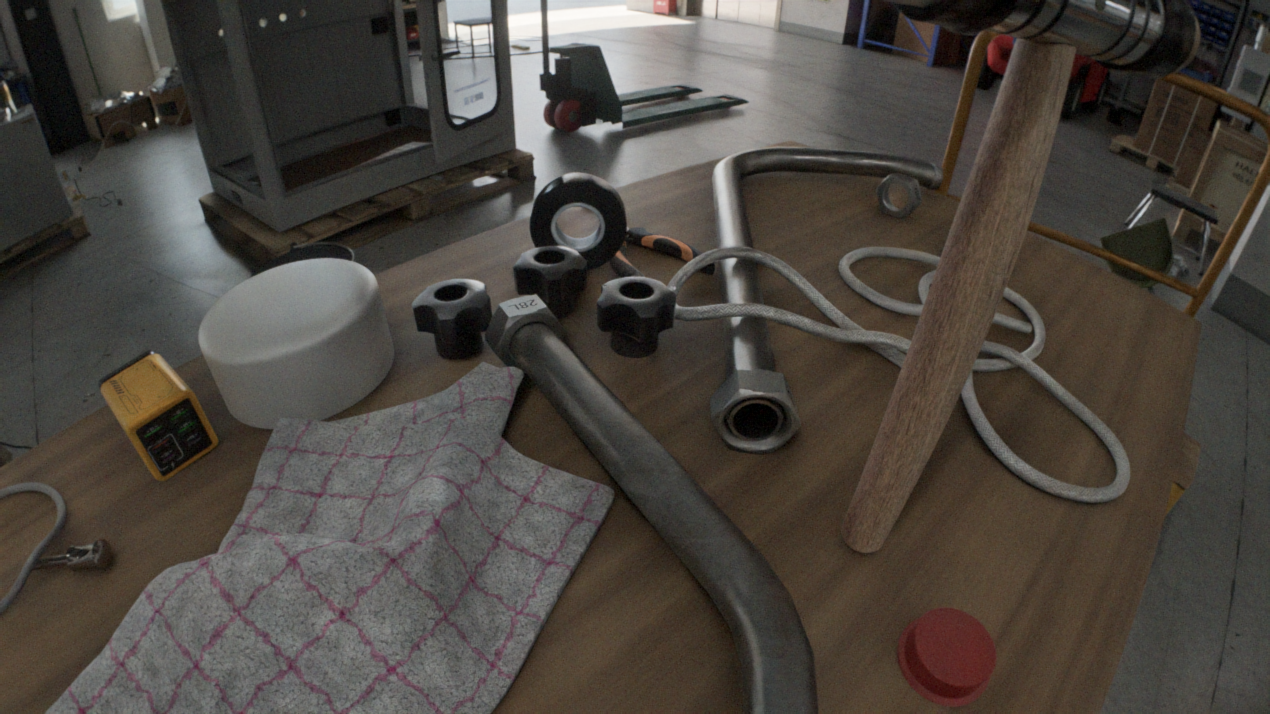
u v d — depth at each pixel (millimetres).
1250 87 2499
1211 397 1612
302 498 288
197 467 322
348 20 2347
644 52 5217
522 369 375
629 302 360
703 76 4380
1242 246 1887
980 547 286
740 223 471
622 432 295
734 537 254
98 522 292
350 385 349
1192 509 1258
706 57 5109
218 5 1405
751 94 3958
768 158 621
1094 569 275
